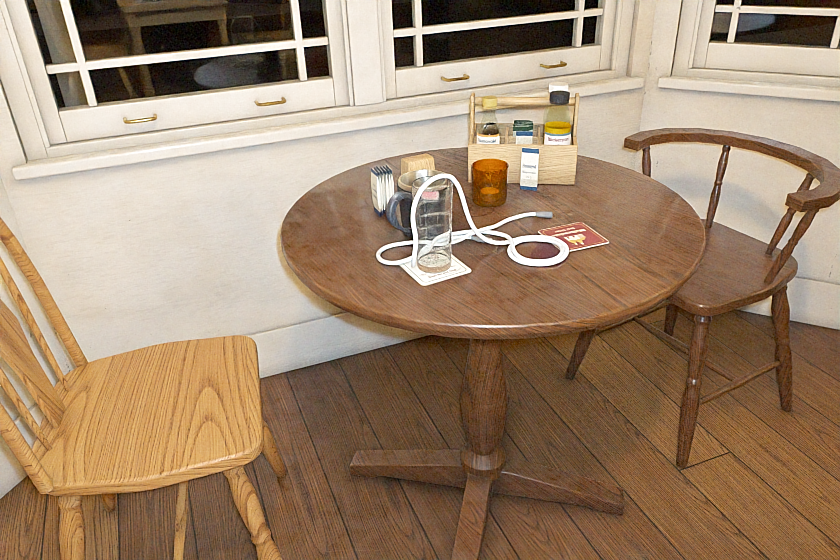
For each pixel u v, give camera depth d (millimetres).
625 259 1159
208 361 1428
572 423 1899
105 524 1644
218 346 1474
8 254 1655
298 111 1841
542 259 1152
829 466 1734
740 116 2095
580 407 1956
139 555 1564
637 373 2083
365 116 1861
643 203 1357
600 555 1525
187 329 1963
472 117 1473
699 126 2161
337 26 1774
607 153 2243
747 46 2035
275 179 1859
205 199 1812
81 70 1608
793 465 1740
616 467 1752
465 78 1933
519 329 998
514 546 1552
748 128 2101
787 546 1531
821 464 1740
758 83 2027
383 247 1210
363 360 2183
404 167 1406
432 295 1076
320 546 1569
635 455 1786
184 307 1929
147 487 1157
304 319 2095
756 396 1974
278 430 1912
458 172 1536
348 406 1991
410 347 2237
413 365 2152
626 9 2050
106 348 1897
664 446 1811
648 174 1871
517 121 1527
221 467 1188
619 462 1766
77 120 1647
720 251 1777
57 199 1675
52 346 1818
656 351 2177
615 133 2218
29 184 1636
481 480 1614
